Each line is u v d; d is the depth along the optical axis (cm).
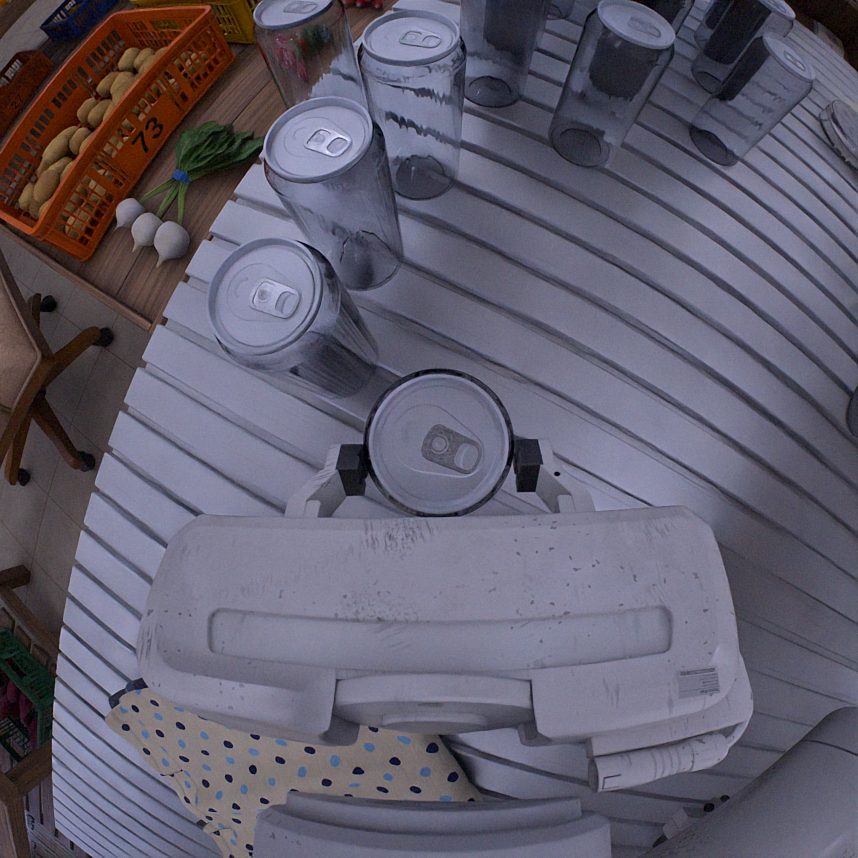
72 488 116.6
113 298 58.8
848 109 28.7
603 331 32.5
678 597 11.2
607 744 9.5
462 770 29.8
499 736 31.9
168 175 60.3
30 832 103.8
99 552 33.1
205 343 34.5
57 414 117.4
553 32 33.5
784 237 32.2
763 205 32.8
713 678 9.2
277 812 6.9
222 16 52.2
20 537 117.0
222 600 12.2
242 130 60.1
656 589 11.6
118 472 33.2
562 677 10.0
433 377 17.1
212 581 12.7
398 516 32.6
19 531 117.1
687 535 12.8
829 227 32.1
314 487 16.7
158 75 47.6
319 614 11.9
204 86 58.8
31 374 74.7
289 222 33.3
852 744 8.4
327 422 32.9
